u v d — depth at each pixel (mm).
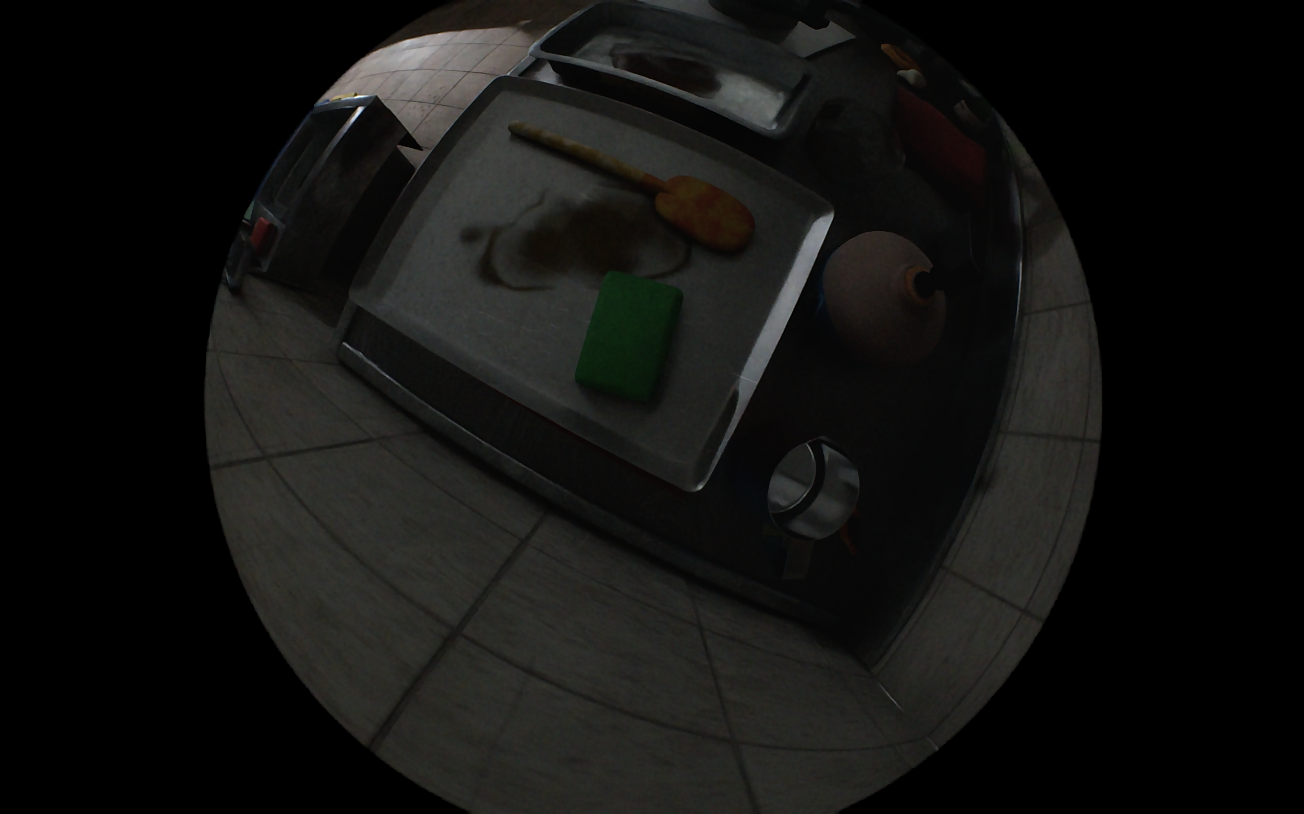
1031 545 226
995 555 275
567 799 92
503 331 387
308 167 575
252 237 412
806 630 431
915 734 196
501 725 124
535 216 387
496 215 386
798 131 442
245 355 227
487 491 378
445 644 157
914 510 432
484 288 386
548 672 180
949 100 454
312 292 650
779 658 323
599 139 388
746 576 440
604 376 350
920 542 390
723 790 125
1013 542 257
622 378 351
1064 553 160
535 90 379
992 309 414
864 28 448
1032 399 305
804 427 444
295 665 62
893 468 448
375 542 194
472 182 384
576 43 419
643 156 390
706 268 393
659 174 391
